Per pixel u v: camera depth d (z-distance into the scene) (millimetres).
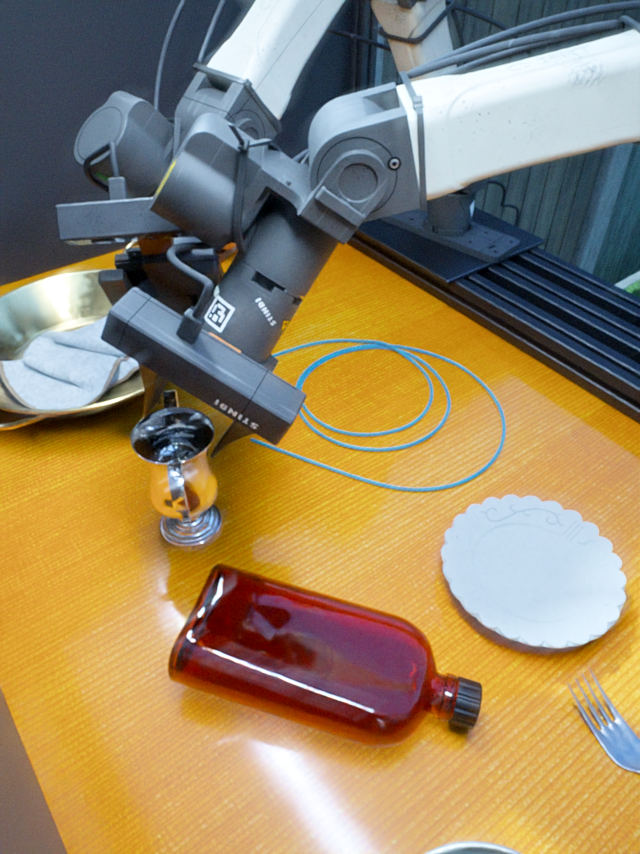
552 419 694
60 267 922
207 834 401
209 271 500
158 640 499
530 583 528
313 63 986
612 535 579
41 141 814
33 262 894
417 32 649
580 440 670
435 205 872
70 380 712
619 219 2237
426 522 588
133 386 725
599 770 431
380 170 374
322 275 915
